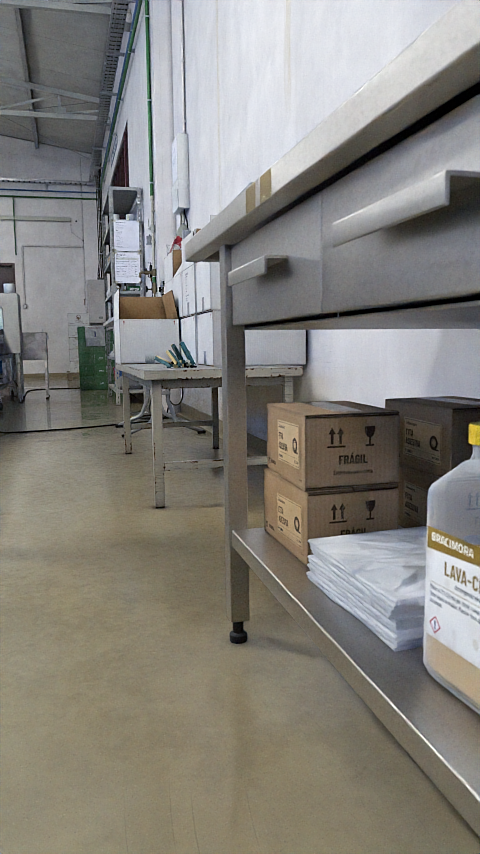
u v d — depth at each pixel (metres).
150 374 2.240
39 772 0.875
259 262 0.876
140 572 1.669
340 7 2.179
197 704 1.043
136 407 6.336
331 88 2.288
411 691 0.640
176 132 5.314
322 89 2.366
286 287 0.877
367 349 2.123
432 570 0.649
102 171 11.598
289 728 0.973
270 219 1.050
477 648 0.588
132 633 1.310
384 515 1.036
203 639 1.279
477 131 0.460
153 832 0.762
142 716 1.010
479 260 0.467
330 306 0.735
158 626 1.342
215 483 2.749
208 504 2.383
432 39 0.441
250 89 3.241
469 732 0.569
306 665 1.167
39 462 3.322
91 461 3.330
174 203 5.045
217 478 2.853
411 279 0.560
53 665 1.178
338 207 0.700
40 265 13.160
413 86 0.469
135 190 6.422
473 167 0.467
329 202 0.722
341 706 1.031
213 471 3.015
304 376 2.702
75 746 0.934
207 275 2.535
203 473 2.970
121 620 1.374
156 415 2.291
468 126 0.470
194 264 2.769
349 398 2.279
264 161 3.079
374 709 0.654
